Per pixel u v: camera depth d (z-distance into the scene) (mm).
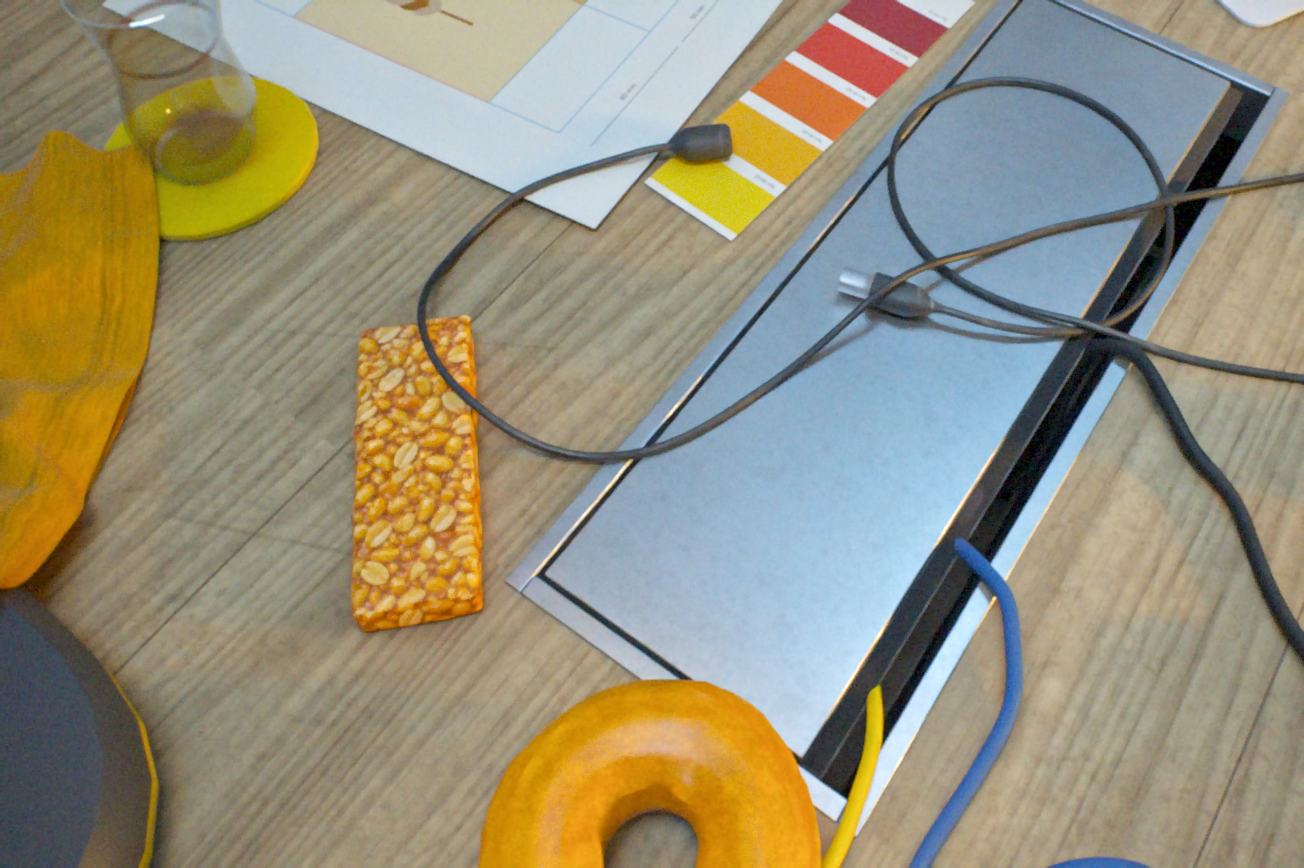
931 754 427
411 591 438
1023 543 474
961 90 622
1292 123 620
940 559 473
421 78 613
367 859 400
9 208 551
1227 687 445
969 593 595
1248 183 588
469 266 546
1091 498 489
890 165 586
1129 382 523
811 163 590
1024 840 411
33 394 475
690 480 486
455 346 501
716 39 639
